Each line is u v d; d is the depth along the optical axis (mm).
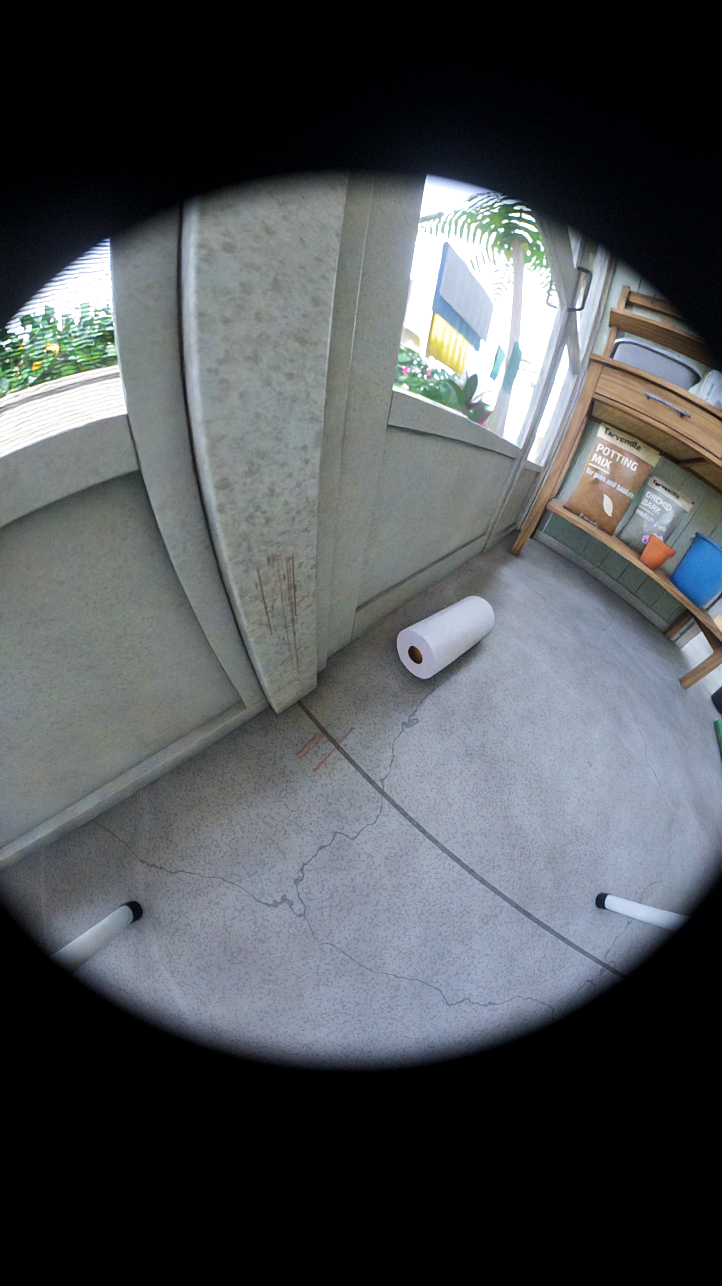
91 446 71
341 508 254
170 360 70
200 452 108
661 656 610
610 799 272
